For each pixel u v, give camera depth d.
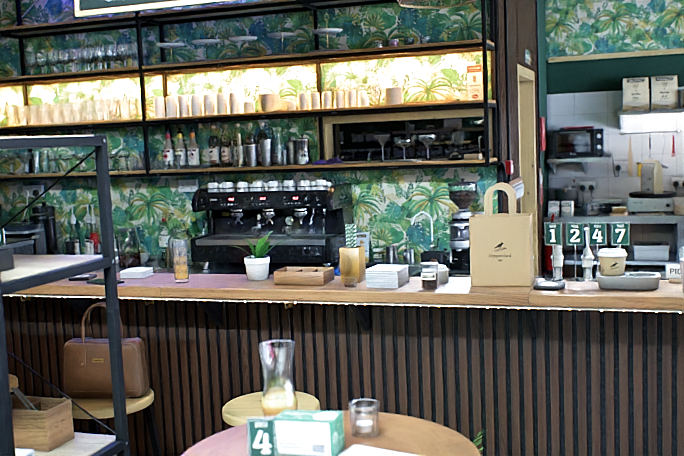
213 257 5.579
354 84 5.650
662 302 2.655
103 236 2.260
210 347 3.477
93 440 2.316
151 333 3.563
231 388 3.477
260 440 1.653
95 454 2.218
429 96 5.494
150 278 3.471
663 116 7.831
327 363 3.323
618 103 7.947
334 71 5.686
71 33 6.284
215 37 5.945
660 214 7.387
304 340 3.344
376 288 3.019
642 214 7.401
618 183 8.027
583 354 2.986
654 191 7.527
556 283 2.885
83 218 6.475
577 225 2.973
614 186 8.041
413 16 5.470
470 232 2.969
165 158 6.018
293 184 5.497
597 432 3.000
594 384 2.985
